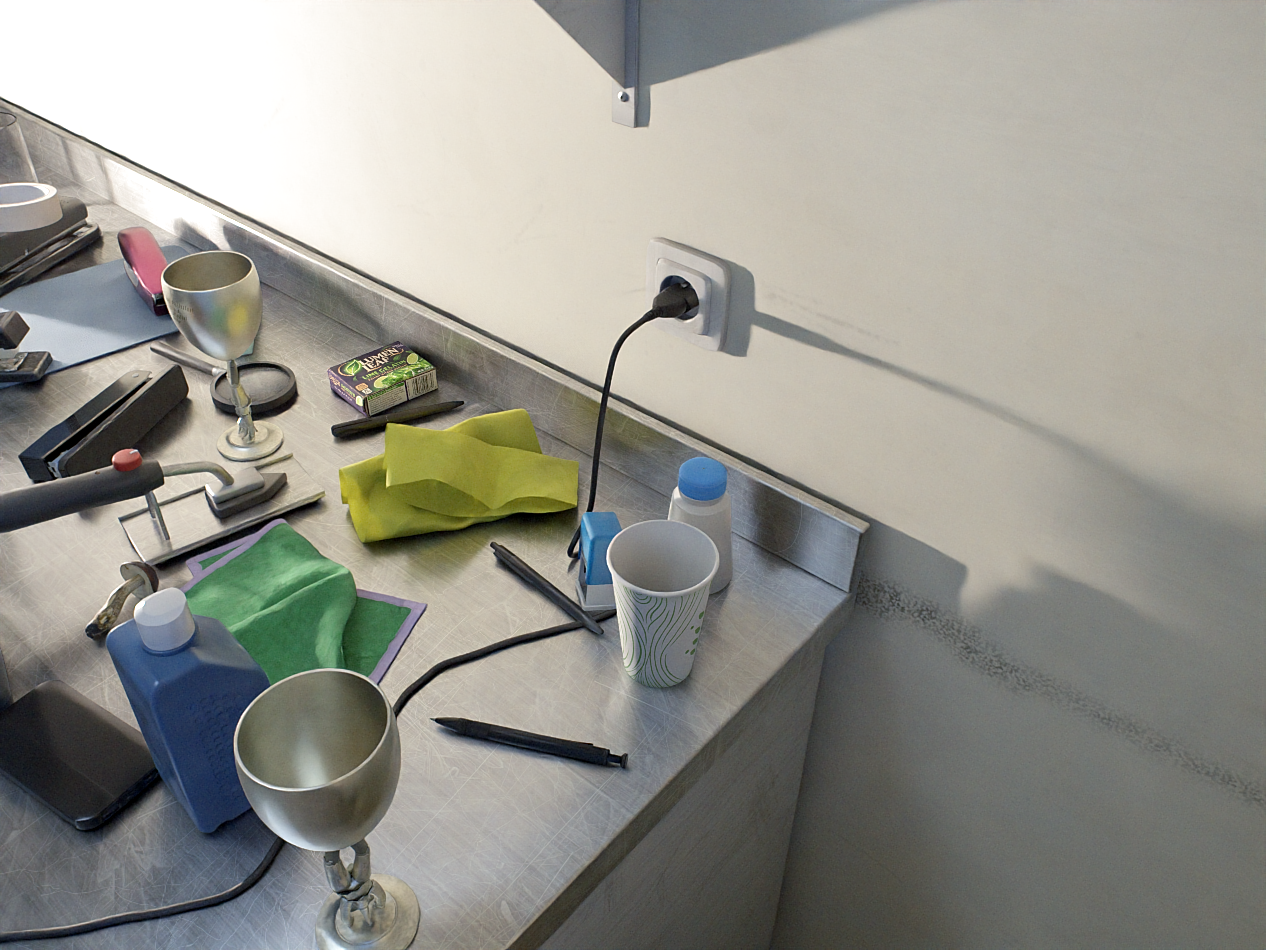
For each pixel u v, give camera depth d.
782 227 0.778
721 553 0.856
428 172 1.020
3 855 0.673
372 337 1.184
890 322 0.755
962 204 0.678
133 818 0.696
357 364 1.094
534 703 0.779
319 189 1.158
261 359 1.153
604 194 0.881
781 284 0.803
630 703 0.781
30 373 1.099
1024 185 0.646
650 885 0.814
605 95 0.831
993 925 0.988
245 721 0.536
